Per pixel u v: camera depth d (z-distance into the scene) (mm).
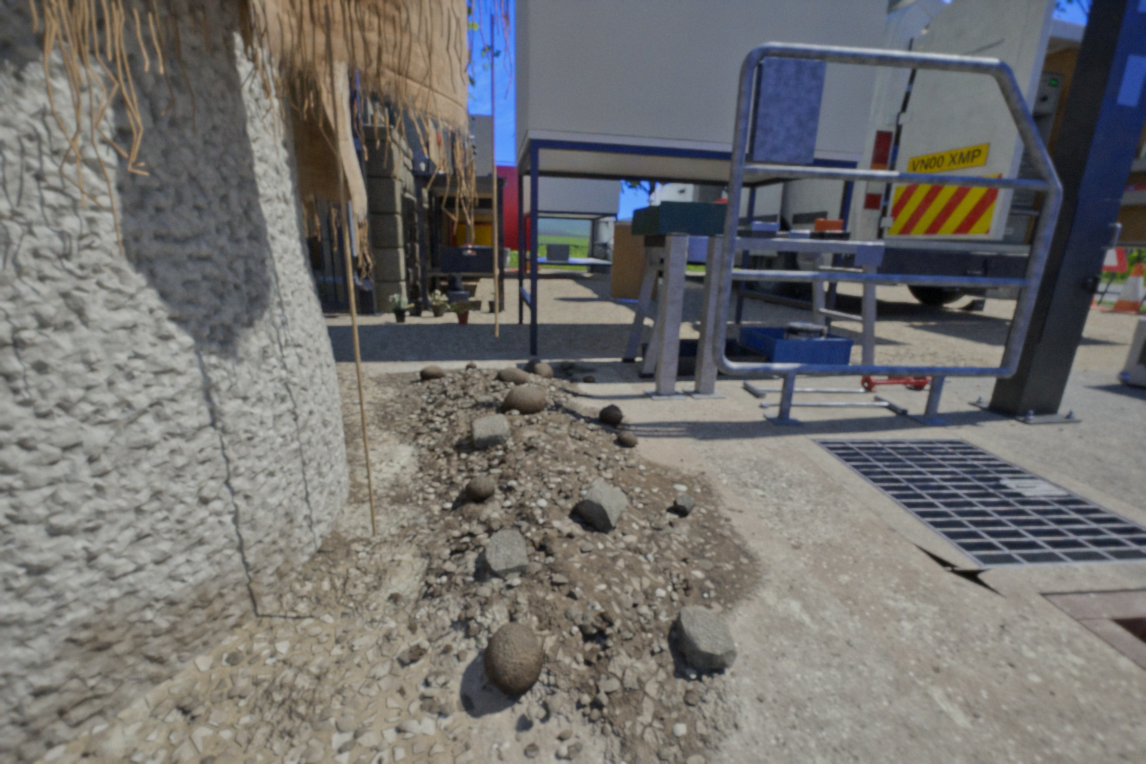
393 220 2961
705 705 503
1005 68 1139
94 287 395
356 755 445
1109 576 730
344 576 652
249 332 543
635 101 1847
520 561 615
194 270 474
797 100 1129
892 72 2984
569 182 5993
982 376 1360
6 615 374
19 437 366
